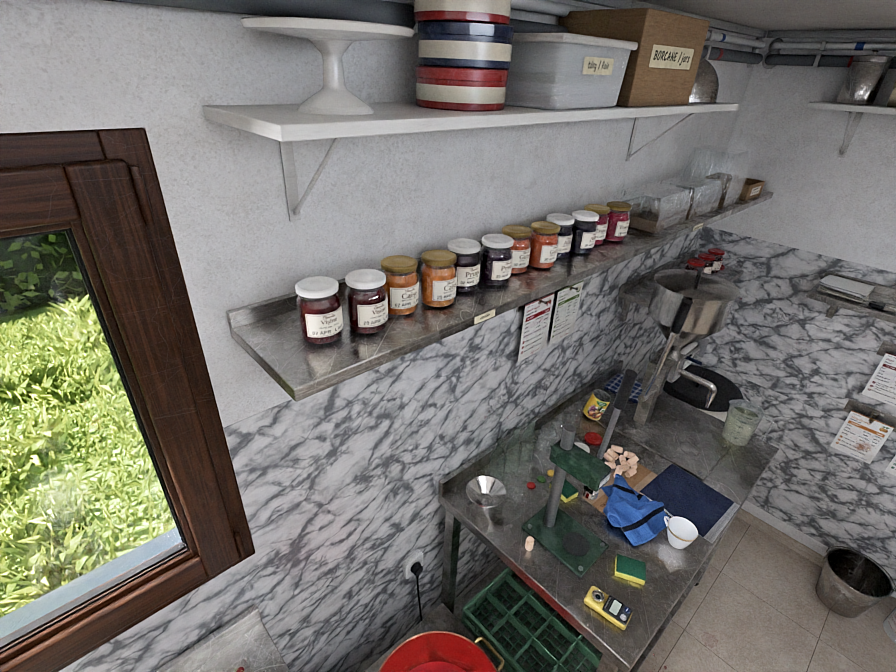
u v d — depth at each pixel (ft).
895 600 7.204
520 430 5.808
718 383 7.449
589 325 6.148
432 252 3.040
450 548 5.413
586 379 6.799
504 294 3.309
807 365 7.095
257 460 3.315
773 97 6.397
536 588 4.334
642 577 4.312
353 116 2.098
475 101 2.539
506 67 2.592
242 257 2.676
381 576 5.082
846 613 7.090
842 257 6.392
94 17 1.883
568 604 4.146
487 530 4.770
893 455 6.663
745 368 7.767
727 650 6.668
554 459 4.329
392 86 2.890
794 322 7.044
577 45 2.878
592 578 4.367
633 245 4.361
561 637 6.098
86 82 1.943
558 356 5.890
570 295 5.302
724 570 7.745
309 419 3.494
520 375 5.418
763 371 7.578
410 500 4.876
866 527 7.196
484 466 5.517
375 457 4.202
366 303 2.630
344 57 2.621
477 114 2.431
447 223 3.671
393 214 3.281
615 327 6.769
